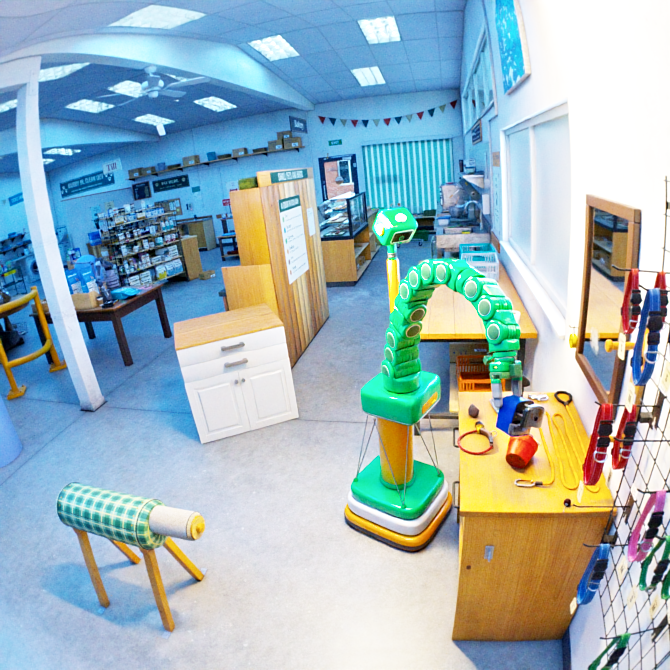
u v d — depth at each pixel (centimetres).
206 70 539.3
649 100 78.3
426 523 204.0
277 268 382.3
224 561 209.4
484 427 163.3
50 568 200.7
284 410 329.0
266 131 1083.7
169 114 955.1
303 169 448.4
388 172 1056.6
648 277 97.9
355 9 488.8
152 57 421.3
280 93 811.4
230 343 296.9
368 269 766.9
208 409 306.5
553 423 159.0
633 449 106.9
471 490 132.6
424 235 992.6
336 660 153.9
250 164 1129.9
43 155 1051.5
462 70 760.1
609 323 126.5
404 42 655.7
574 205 161.0
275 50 663.7
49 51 267.0
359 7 478.8
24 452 316.0
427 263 150.3
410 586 185.5
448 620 165.5
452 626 162.4
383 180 1067.5
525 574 131.9
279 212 385.3
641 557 63.3
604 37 91.7
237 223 362.8
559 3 119.5
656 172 85.3
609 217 120.5
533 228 276.7
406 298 165.1
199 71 522.4
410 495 208.1
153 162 1188.4
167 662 152.7
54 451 316.2
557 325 196.6
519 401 119.0
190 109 944.6
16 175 1142.3
